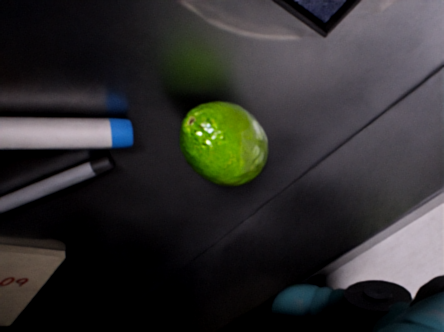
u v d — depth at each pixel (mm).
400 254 347
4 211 306
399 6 275
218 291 430
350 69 306
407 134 338
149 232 395
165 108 286
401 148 339
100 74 252
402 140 340
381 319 95
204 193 372
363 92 328
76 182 303
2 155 279
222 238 438
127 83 263
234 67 276
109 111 275
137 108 280
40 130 255
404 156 337
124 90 266
